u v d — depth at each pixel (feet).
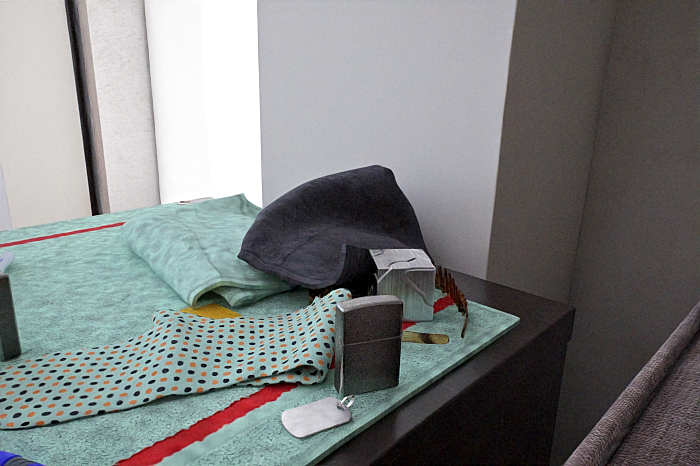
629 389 0.904
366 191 1.660
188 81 6.177
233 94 5.629
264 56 2.335
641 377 0.941
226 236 1.632
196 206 1.899
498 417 1.247
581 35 1.900
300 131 2.268
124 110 6.709
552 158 1.954
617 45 2.106
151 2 6.405
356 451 0.892
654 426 0.840
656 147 2.081
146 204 7.188
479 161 1.707
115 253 1.782
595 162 2.245
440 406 1.019
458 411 1.067
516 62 1.603
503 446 1.310
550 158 1.941
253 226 1.476
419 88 1.811
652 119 2.072
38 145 6.305
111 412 0.960
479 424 1.174
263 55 2.338
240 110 5.599
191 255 1.495
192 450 0.868
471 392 1.093
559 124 1.933
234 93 5.613
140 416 0.950
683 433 0.812
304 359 1.046
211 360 1.095
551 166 1.963
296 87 2.232
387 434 0.936
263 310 1.378
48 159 6.414
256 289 1.427
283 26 2.215
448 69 1.721
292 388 1.039
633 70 2.085
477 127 1.689
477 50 1.639
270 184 2.483
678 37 1.967
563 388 2.545
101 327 1.272
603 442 0.771
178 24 6.093
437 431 1.018
